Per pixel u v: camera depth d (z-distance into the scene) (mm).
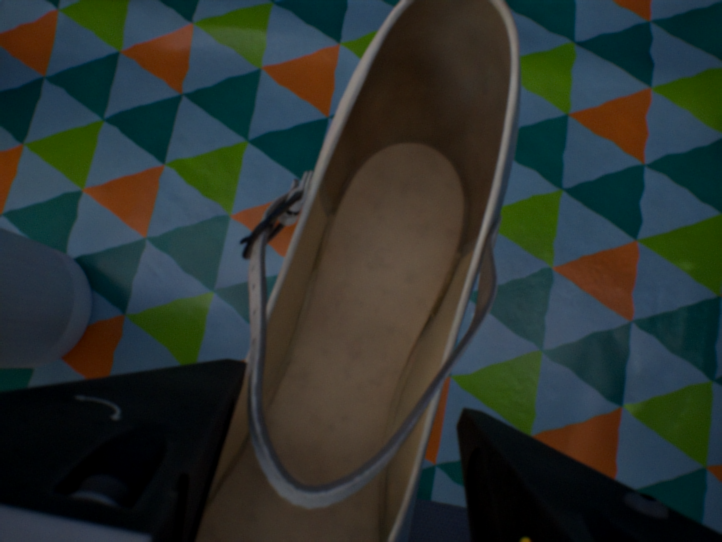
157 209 334
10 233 269
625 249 311
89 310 314
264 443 86
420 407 95
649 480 288
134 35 356
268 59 345
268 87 344
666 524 75
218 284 322
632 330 303
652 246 311
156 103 348
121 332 321
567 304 308
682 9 337
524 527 76
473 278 138
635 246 311
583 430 295
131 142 344
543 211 319
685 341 300
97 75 354
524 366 303
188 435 70
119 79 353
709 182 315
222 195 332
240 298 320
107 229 334
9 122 352
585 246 313
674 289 305
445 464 296
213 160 337
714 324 300
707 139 320
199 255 327
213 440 78
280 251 324
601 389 298
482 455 100
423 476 296
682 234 311
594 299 307
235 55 348
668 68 326
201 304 321
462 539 289
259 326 103
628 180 319
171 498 54
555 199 319
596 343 303
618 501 80
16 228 338
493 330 308
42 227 337
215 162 337
